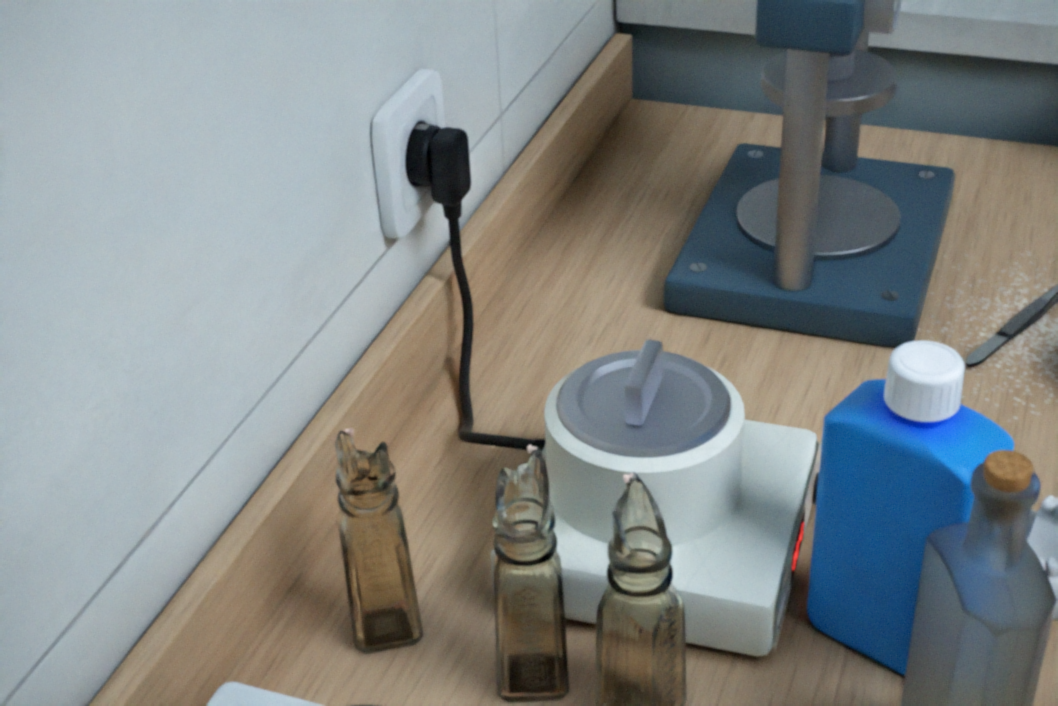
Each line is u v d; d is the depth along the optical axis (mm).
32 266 581
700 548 751
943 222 1062
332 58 793
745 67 1271
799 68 889
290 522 791
